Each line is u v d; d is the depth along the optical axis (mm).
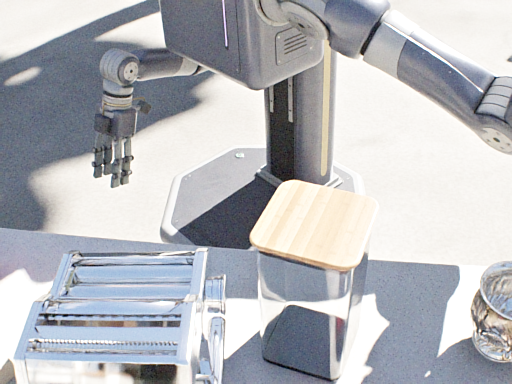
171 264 651
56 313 563
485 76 763
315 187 609
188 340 513
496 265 648
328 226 560
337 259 525
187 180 1420
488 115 737
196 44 1012
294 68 987
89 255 660
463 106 761
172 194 1383
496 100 737
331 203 587
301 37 959
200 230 1272
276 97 1237
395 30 770
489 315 613
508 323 597
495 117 729
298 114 1209
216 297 607
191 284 605
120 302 571
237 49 927
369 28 772
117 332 529
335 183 1372
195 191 1384
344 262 521
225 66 976
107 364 501
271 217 575
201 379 656
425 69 765
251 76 943
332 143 1296
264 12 867
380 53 785
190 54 1045
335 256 528
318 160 1286
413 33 769
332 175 1369
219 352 686
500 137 749
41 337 532
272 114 1277
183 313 538
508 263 649
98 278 645
